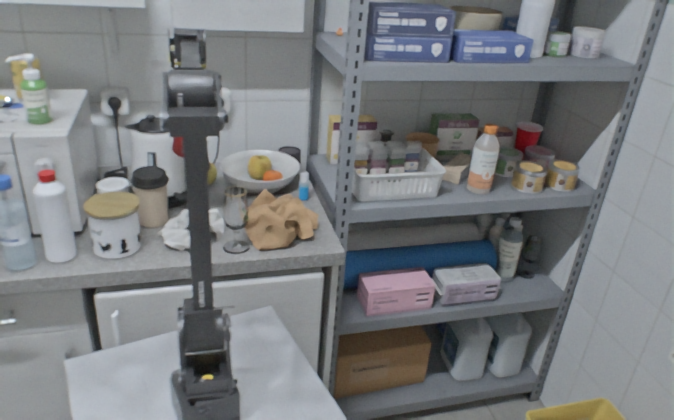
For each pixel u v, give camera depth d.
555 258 2.083
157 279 1.297
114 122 1.704
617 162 1.754
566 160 1.847
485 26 1.596
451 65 1.448
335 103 1.868
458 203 1.663
